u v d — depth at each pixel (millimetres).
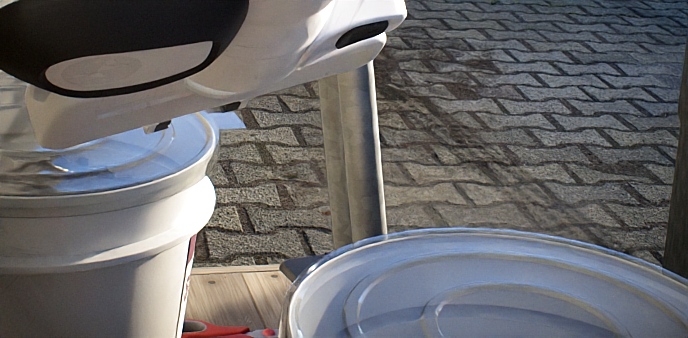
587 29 5083
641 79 4448
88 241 894
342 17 661
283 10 573
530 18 5176
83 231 889
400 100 3981
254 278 1291
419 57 4476
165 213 935
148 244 921
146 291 943
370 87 1507
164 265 954
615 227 3151
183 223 960
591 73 4478
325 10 628
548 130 3830
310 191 3199
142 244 919
